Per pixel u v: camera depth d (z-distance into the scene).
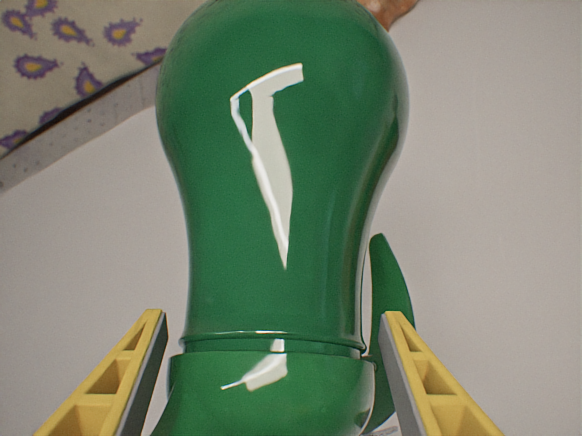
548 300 0.359
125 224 0.587
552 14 0.478
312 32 0.124
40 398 0.513
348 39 0.127
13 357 0.558
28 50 0.682
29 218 0.674
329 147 0.125
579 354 0.334
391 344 0.113
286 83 0.121
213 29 0.128
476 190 0.423
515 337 0.356
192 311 0.124
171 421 0.107
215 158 0.126
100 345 0.513
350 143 0.128
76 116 0.752
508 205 0.405
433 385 0.106
